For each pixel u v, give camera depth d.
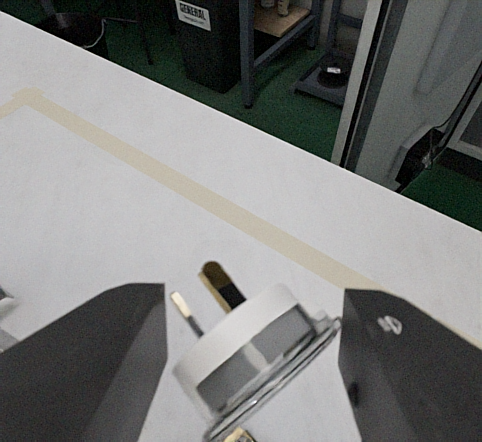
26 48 0.570
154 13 2.260
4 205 0.394
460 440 0.058
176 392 0.286
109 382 0.068
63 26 1.757
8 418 0.060
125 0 2.362
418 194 1.425
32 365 0.073
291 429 0.271
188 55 1.739
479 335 0.309
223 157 0.431
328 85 1.761
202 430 0.271
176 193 0.401
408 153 0.981
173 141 0.447
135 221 0.380
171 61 1.961
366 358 0.085
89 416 0.061
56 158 0.433
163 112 0.479
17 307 0.328
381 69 0.580
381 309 0.096
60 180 0.413
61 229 0.375
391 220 0.377
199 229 0.373
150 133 0.456
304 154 0.432
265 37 2.087
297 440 0.267
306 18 1.836
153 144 0.445
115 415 0.071
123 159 0.431
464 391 0.068
